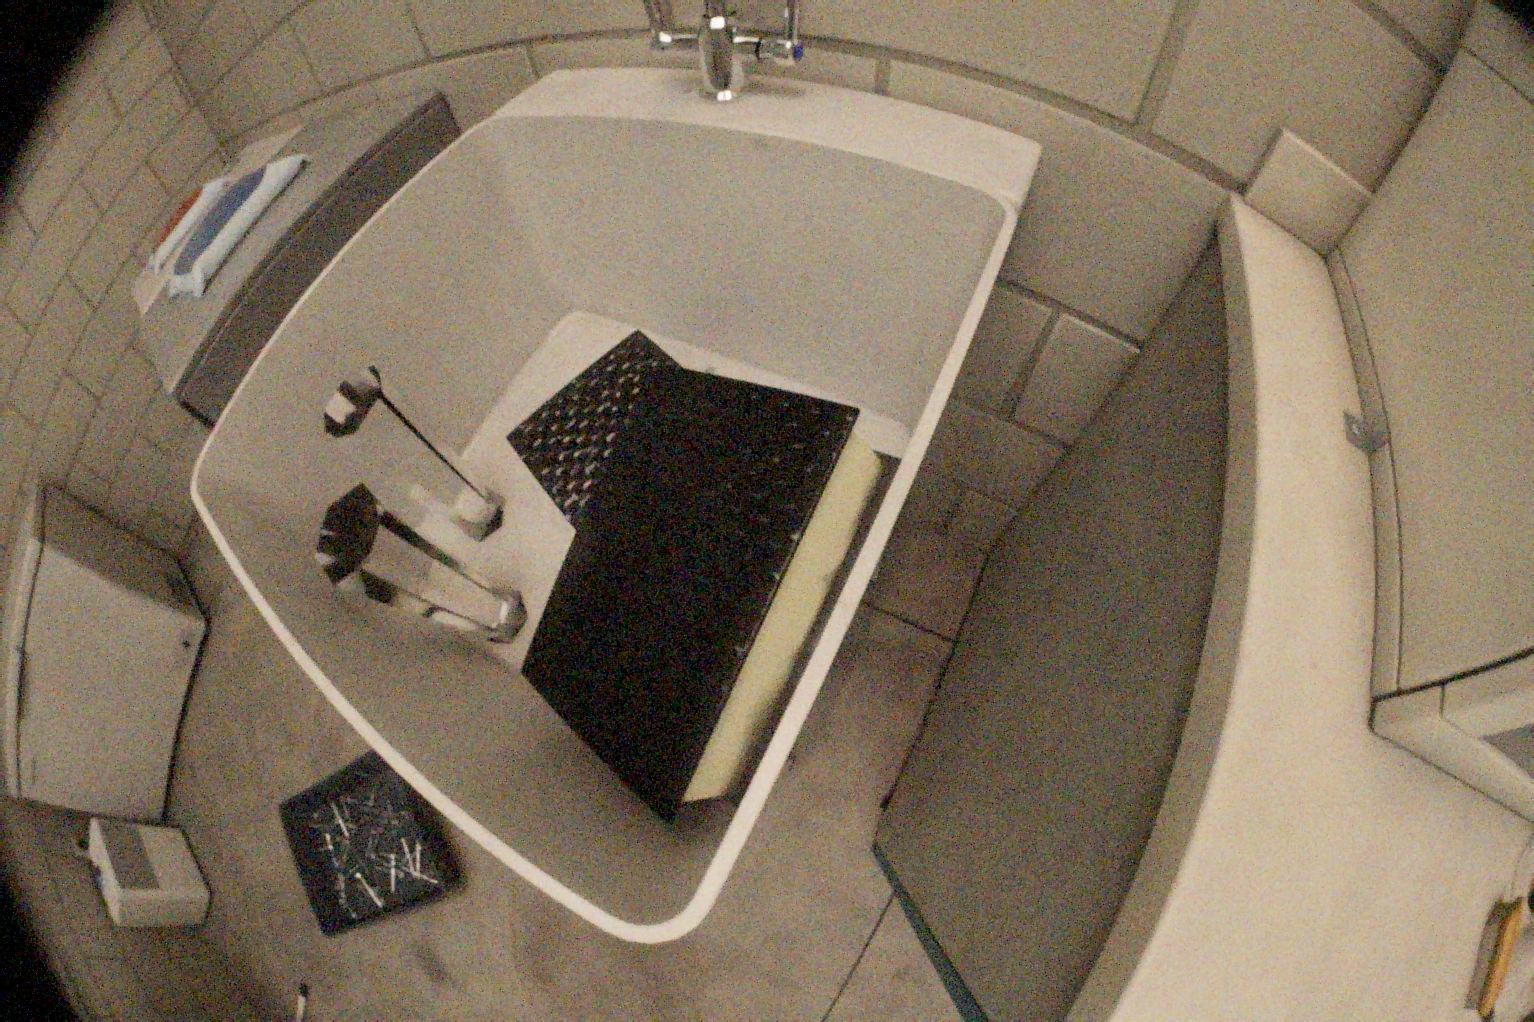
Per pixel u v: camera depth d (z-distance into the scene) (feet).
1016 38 0.969
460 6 1.208
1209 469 0.935
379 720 0.729
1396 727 0.468
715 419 1.201
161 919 1.492
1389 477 0.631
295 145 1.807
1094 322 1.715
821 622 1.219
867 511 1.242
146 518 3.155
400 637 1.245
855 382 1.951
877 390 1.935
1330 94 0.589
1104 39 0.854
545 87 1.421
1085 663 1.231
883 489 1.238
